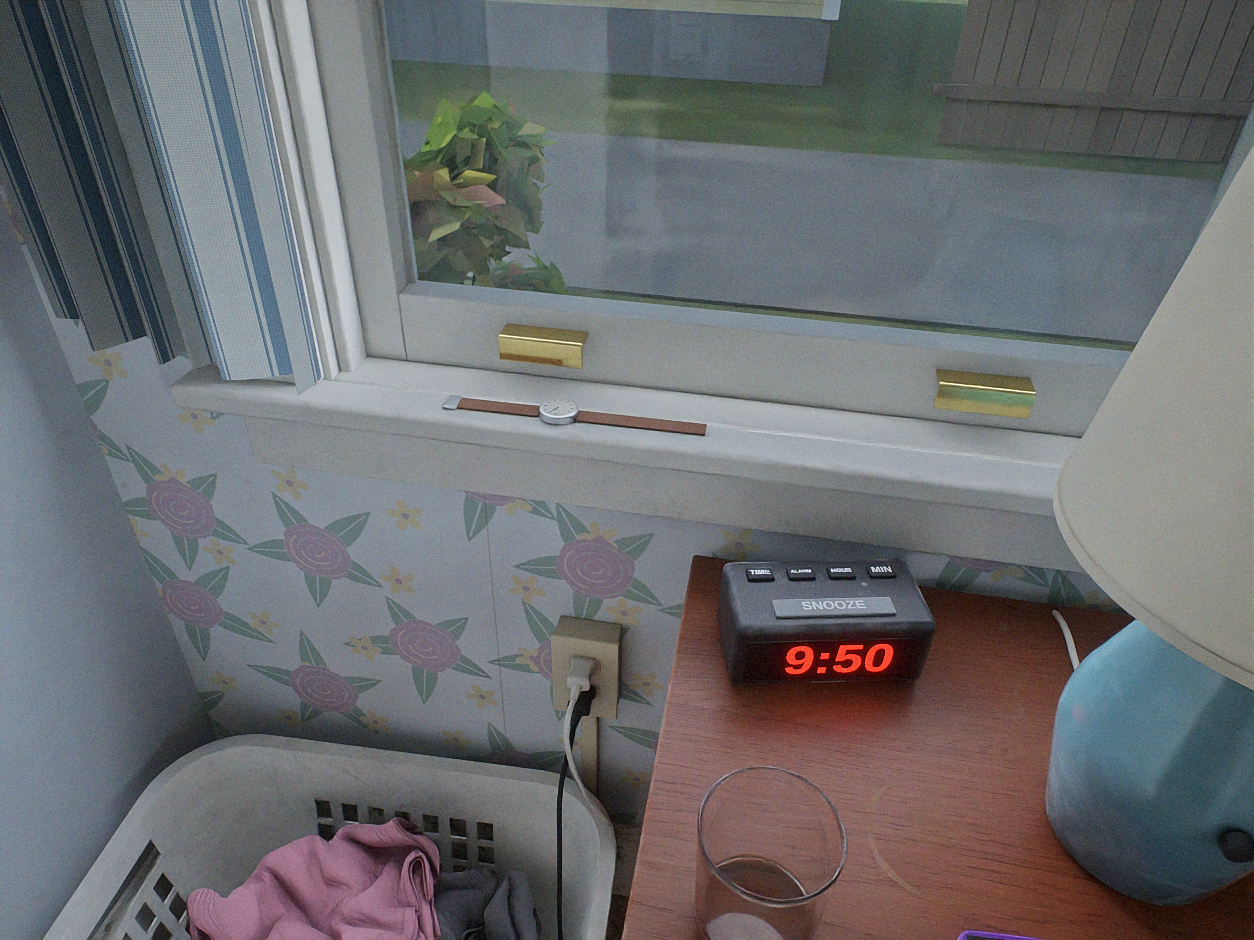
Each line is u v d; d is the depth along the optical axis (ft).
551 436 2.315
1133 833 1.571
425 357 2.615
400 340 2.596
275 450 2.652
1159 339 1.260
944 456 2.259
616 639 2.818
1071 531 1.390
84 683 2.920
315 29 2.124
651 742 3.208
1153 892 1.654
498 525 2.730
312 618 3.161
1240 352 1.098
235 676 3.457
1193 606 1.186
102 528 2.912
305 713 3.514
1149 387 1.256
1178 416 1.188
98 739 3.021
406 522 2.796
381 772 3.290
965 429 2.374
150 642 3.231
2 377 2.451
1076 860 1.758
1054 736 1.754
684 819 1.837
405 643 3.144
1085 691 1.652
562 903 3.381
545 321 2.469
